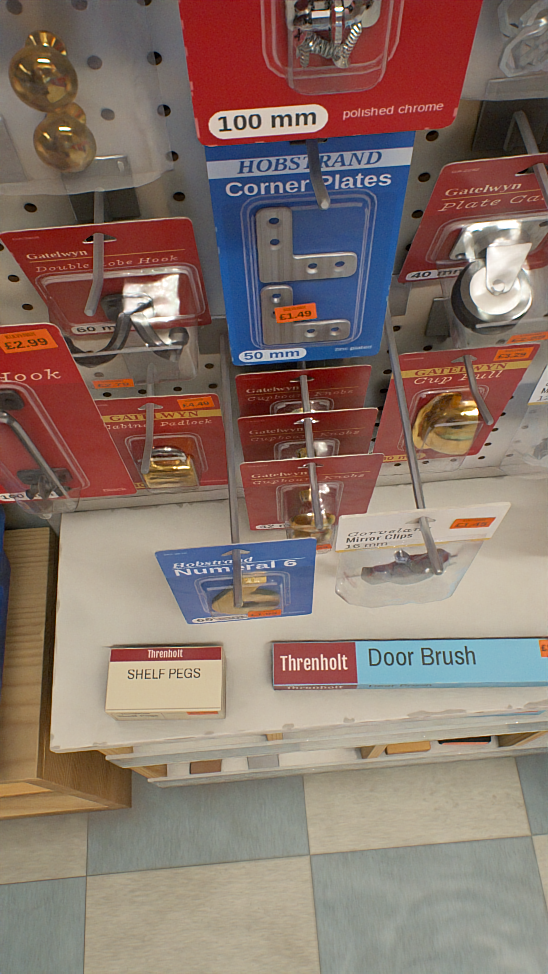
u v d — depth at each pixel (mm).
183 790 1084
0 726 702
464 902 1017
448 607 669
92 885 1035
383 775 1087
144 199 393
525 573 681
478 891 1022
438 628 661
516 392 592
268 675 647
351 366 498
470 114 363
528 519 703
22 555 774
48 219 399
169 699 601
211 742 844
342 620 666
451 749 1067
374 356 533
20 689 716
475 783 1080
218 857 1046
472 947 995
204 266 440
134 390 547
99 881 1037
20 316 466
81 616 673
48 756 721
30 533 785
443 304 486
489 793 1074
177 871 1040
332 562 689
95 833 1063
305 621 666
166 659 615
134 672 611
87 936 1010
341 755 1067
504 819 1059
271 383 512
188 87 339
